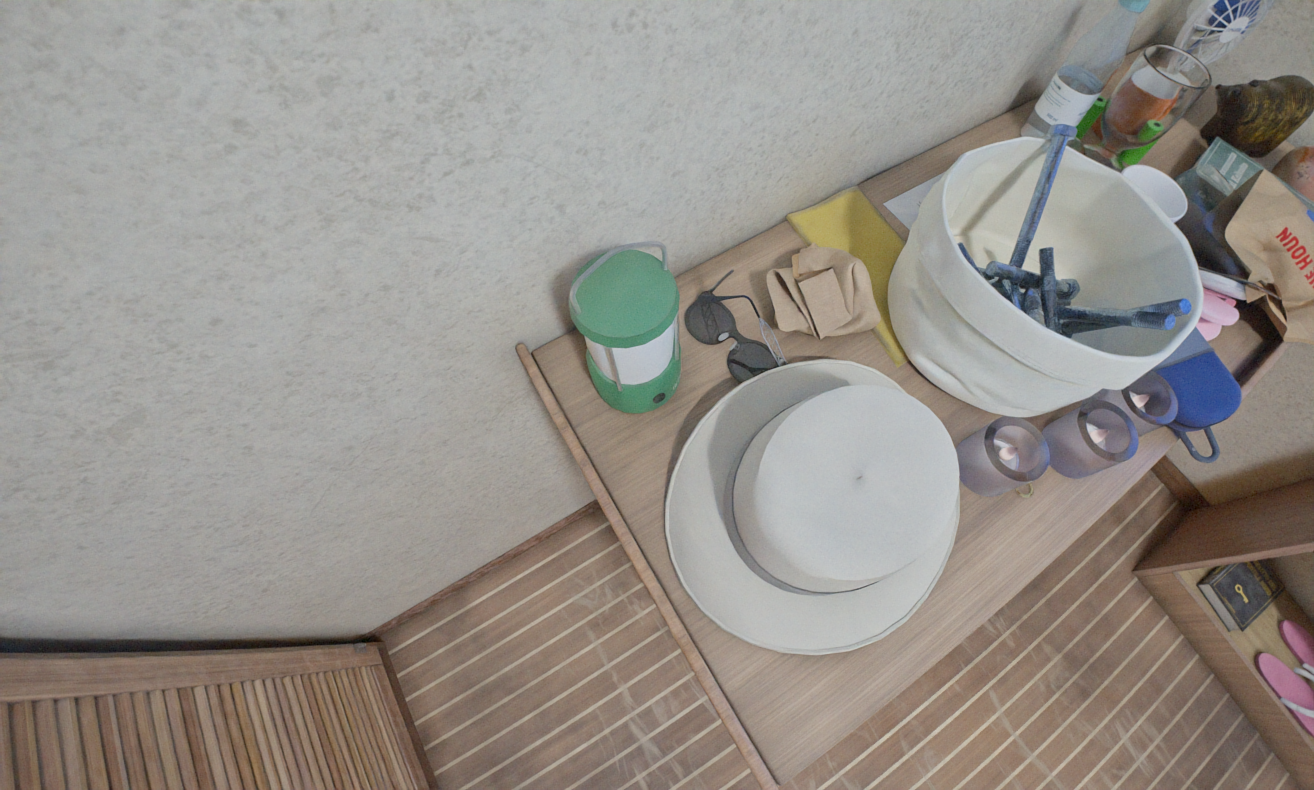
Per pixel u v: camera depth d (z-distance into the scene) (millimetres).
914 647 426
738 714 409
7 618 415
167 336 313
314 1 225
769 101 452
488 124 328
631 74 356
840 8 405
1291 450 916
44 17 173
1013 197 557
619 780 996
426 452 612
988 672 1061
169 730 531
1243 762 945
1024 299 516
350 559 730
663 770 1002
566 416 527
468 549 980
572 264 487
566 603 1147
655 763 1008
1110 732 995
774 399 483
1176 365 480
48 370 280
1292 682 930
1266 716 935
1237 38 679
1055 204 541
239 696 656
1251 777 931
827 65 453
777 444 375
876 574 346
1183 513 1191
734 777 994
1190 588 1016
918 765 991
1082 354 382
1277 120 620
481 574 1152
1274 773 929
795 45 413
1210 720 988
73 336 275
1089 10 617
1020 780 968
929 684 1056
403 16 252
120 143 222
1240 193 563
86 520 388
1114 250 514
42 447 315
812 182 601
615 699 1061
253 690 684
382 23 249
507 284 460
